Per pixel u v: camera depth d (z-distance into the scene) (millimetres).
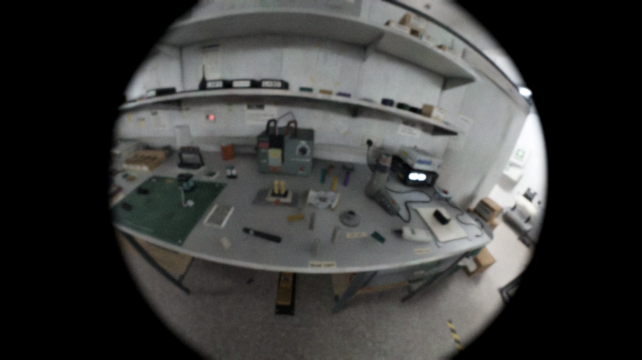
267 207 517
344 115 831
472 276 1081
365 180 798
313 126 854
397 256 402
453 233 488
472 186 1279
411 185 826
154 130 715
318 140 903
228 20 372
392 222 535
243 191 571
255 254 352
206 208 446
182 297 672
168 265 700
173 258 760
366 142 911
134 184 435
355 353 616
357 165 961
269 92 526
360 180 790
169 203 415
